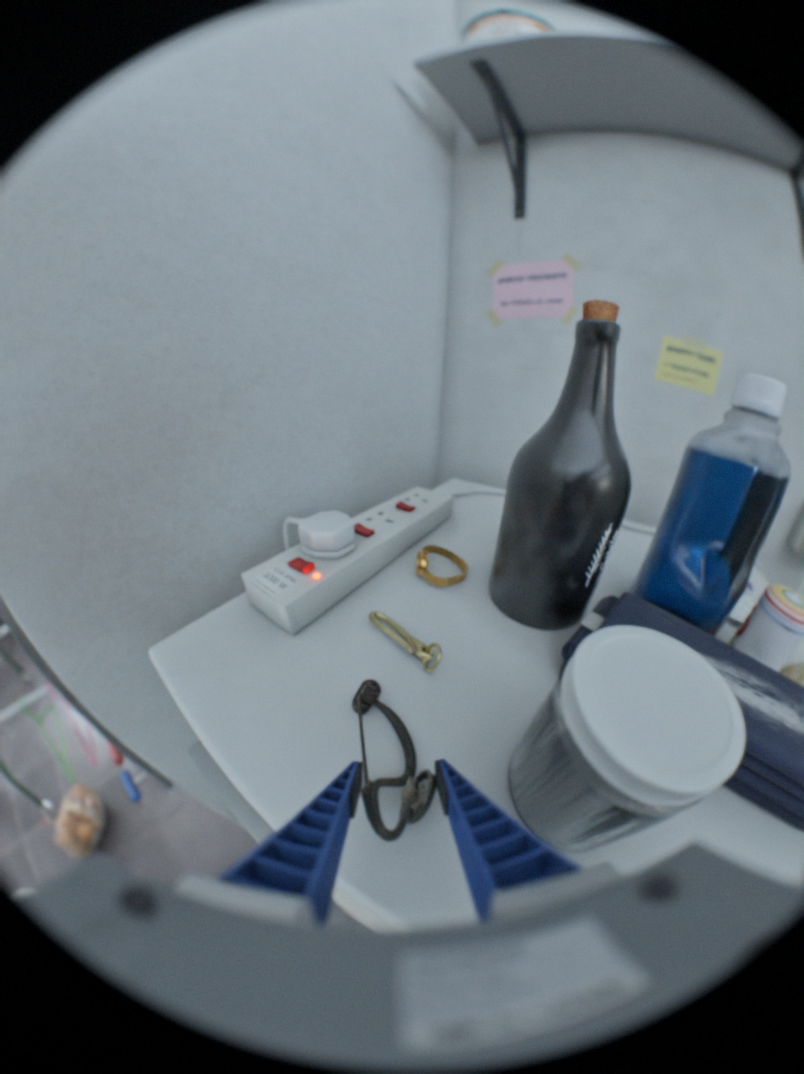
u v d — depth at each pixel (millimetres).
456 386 572
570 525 183
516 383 508
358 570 263
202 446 236
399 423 494
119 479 180
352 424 399
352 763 118
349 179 238
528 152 298
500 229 398
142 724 221
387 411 456
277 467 315
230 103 93
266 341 254
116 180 78
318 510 390
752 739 86
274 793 113
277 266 229
